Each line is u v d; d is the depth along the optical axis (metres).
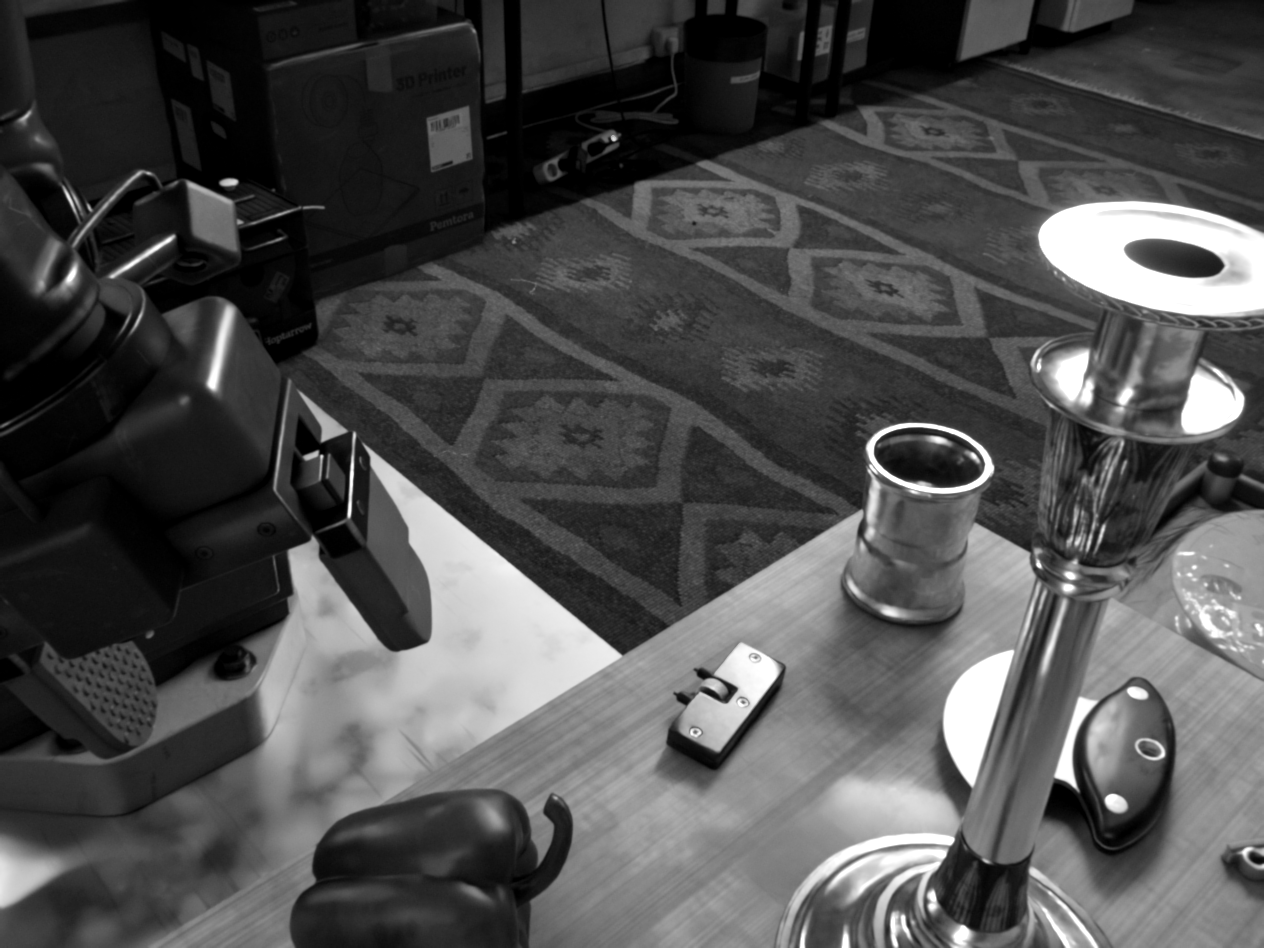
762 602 0.665
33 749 0.727
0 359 0.284
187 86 2.807
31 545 0.291
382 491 0.371
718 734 0.571
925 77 4.267
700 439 2.404
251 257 2.491
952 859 0.435
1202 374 0.331
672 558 2.107
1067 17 4.513
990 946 0.436
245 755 0.787
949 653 0.637
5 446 0.287
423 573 0.388
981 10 4.199
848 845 0.537
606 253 3.070
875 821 0.548
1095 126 3.904
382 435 2.390
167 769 0.750
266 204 2.505
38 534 0.293
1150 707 0.580
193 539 0.321
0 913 0.690
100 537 0.291
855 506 2.241
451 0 3.445
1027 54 4.528
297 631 0.844
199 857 0.723
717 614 0.657
